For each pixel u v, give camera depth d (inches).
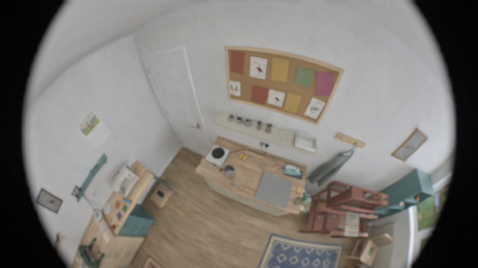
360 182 41.49
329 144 37.44
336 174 46.11
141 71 49.14
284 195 43.48
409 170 19.41
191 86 45.88
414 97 9.92
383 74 14.40
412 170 17.93
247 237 57.45
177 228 58.87
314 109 31.42
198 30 28.10
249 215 67.18
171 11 22.77
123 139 50.02
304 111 33.55
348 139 31.33
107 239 23.27
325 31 16.91
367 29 10.81
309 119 34.54
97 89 29.49
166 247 48.57
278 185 46.57
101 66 27.44
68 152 19.05
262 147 55.66
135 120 55.45
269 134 41.29
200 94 48.00
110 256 19.92
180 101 57.79
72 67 14.03
